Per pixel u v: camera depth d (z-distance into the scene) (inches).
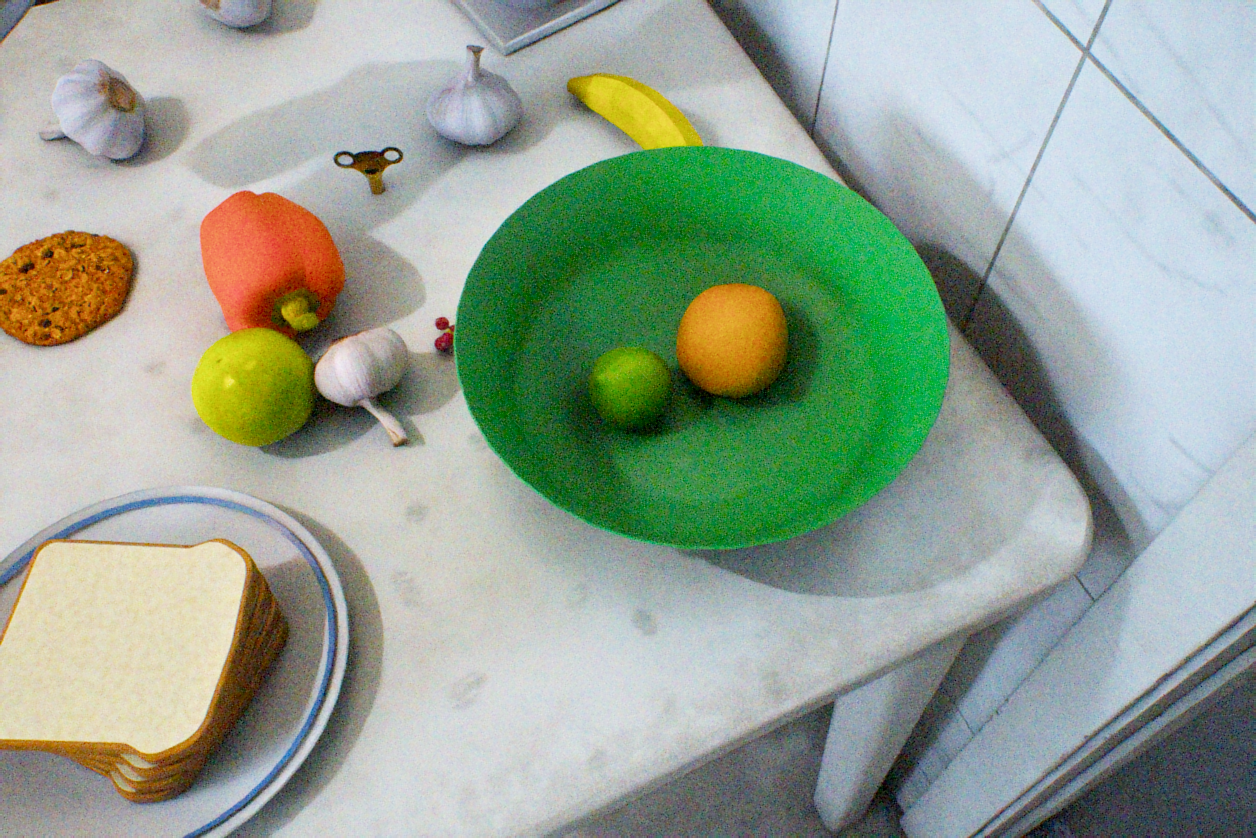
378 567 24.44
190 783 21.71
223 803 21.44
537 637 23.62
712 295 25.63
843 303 26.18
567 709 22.83
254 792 21.33
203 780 21.89
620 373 24.68
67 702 20.85
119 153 29.89
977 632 35.57
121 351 27.36
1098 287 24.07
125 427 26.27
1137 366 23.88
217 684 21.01
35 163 30.45
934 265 29.71
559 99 31.88
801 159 30.71
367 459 25.83
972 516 25.11
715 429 26.03
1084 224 23.75
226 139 30.99
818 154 30.82
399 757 22.36
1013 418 26.43
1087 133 22.70
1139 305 23.14
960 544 24.76
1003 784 37.10
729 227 27.00
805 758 50.05
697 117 31.53
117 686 20.99
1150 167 21.51
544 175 30.40
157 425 26.29
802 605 24.00
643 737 22.55
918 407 23.12
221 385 24.16
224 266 25.41
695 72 32.45
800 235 26.45
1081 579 28.93
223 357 24.44
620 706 22.87
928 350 23.72
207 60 32.55
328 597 23.31
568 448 25.10
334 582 23.53
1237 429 21.99
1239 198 19.92
